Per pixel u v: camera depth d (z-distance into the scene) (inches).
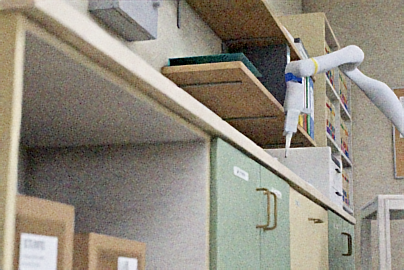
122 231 67.24
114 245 56.86
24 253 44.70
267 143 158.56
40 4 37.28
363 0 215.67
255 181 79.20
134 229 66.93
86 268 52.32
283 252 90.88
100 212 68.20
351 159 207.80
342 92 199.99
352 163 208.17
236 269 70.68
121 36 95.17
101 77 46.93
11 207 36.21
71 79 47.48
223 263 66.73
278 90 136.04
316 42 168.45
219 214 66.24
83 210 68.73
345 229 145.94
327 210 125.79
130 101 52.92
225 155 68.87
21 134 65.01
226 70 105.71
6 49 37.48
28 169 71.16
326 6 218.62
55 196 69.82
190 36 121.42
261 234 80.67
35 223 46.23
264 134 149.33
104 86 49.04
